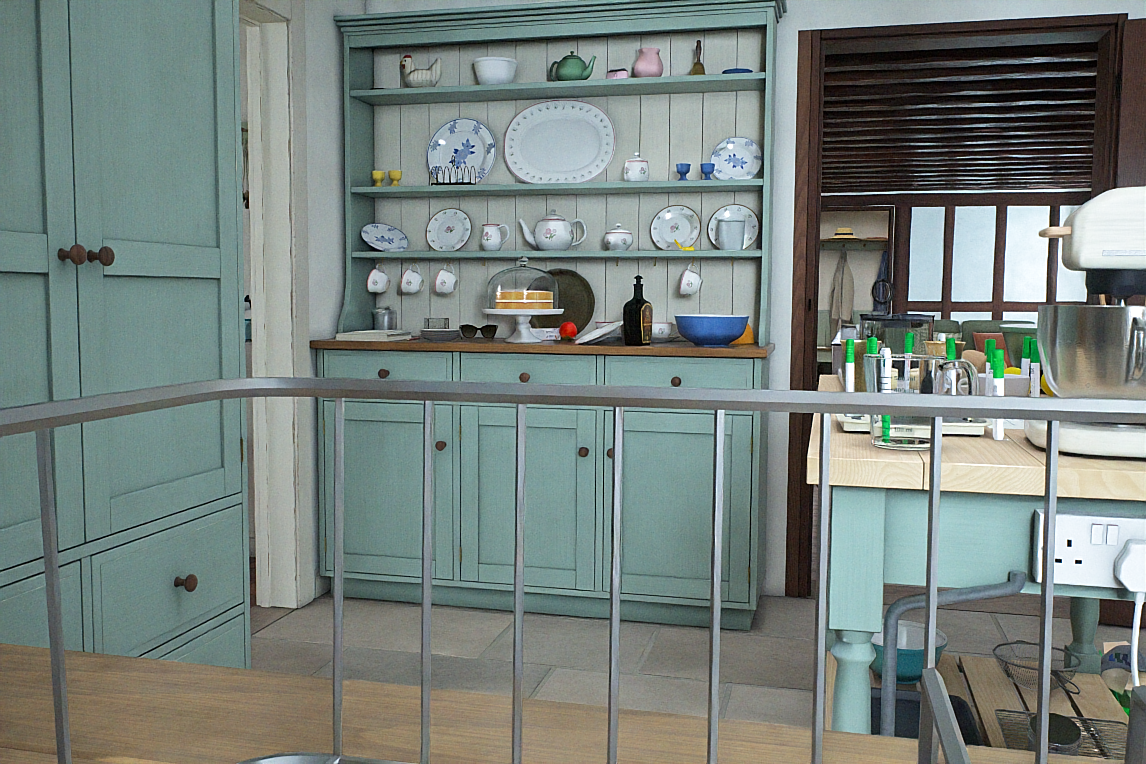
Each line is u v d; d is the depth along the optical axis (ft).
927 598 0.830
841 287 40.221
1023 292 31.630
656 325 11.696
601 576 11.093
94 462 5.850
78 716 1.220
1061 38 11.501
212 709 1.243
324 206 11.935
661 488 10.887
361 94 12.154
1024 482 4.106
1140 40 10.602
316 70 11.669
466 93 11.980
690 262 12.022
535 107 12.240
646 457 10.901
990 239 31.744
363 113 12.557
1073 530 4.136
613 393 0.875
